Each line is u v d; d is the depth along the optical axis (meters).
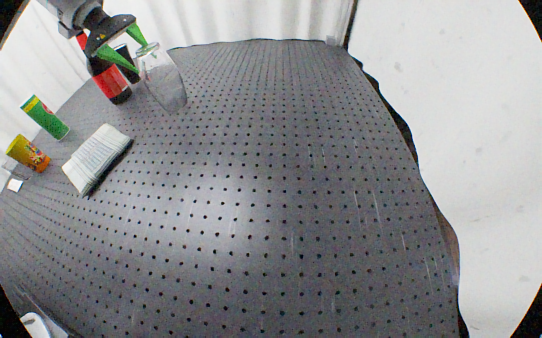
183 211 0.244
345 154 0.299
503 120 0.111
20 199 0.235
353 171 0.278
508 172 0.111
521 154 0.093
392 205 0.240
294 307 0.171
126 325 0.142
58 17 0.134
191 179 0.276
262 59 0.540
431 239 0.201
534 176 0.078
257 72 0.481
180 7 0.539
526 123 0.082
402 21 0.298
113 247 0.204
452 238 0.827
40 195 0.248
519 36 0.066
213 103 0.396
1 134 0.247
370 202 0.245
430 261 0.183
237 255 0.209
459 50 0.175
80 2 0.138
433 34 0.212
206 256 0.207
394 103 0.376
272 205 0.249
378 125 0.344
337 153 0.301
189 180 0.275
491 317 0.081
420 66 0.269
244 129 0.340
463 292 0.139
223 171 0.284
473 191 0.164
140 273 0.187
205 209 0.246
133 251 0.204
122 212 0.239
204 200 0.255
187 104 0.401
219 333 0.152
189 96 0.422
